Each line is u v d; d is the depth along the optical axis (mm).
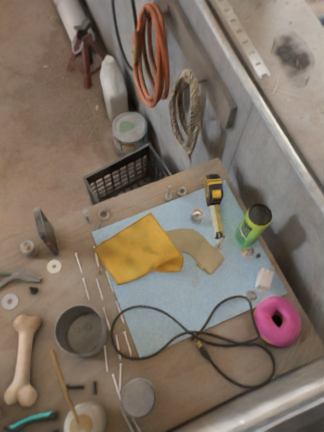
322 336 1093
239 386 952
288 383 837
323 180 826
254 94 889
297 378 850
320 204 802
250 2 987
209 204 1092
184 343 987
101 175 1842
